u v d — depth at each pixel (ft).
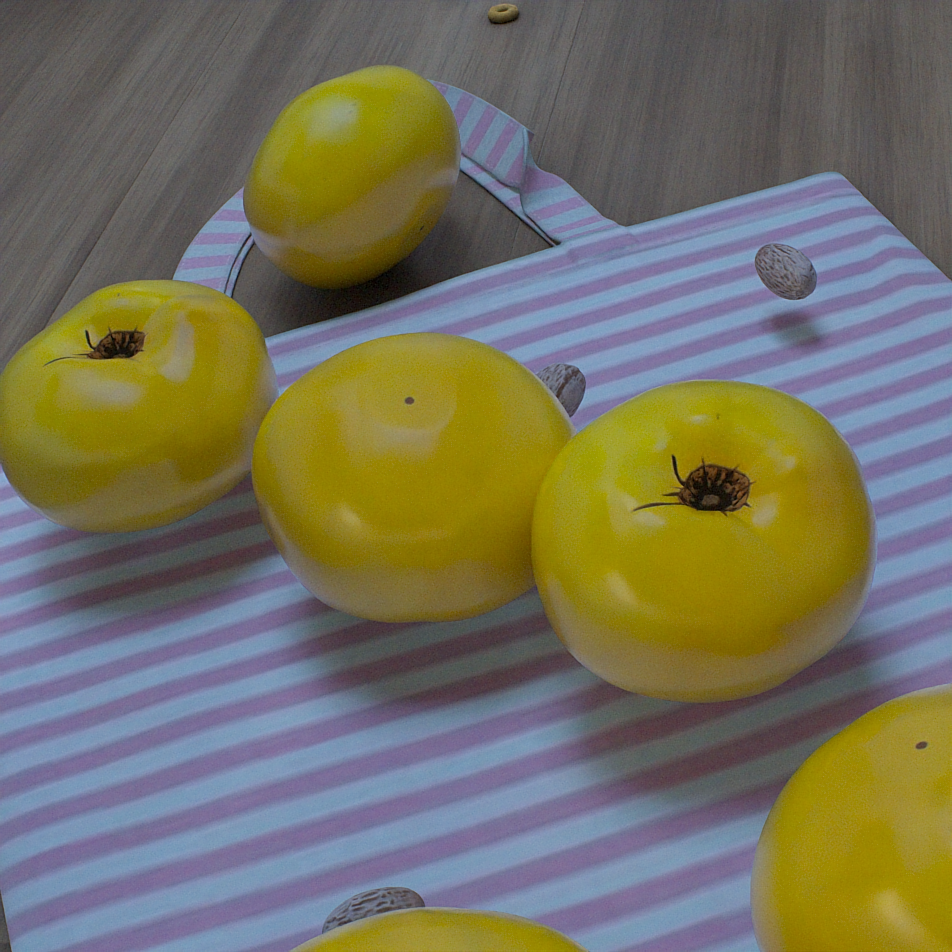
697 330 2.395
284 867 1.798
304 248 2.492
